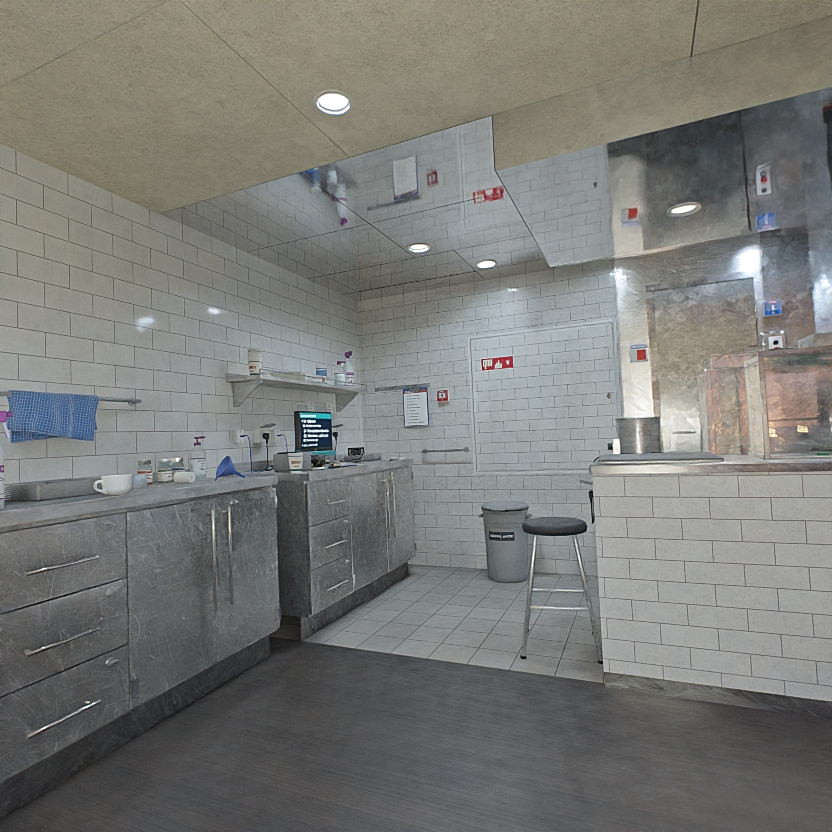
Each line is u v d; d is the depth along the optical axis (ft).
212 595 7.312
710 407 8.171
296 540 9.301
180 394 9.231
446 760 5.643
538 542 13.076
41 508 5.266
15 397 6.551
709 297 11.686
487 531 12.543
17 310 6.874
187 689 7.118
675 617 6.730
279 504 9.468
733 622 6.472
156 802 5.176
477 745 5.890
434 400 14.286
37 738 5.158
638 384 12.229
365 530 11.033
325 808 4.986
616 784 5.143
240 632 7.764
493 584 12.182
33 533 5.233
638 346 12.237
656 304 12.118
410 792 5.159
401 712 6.671
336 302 14.242
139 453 8.413
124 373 8.250
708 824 4.576
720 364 8.172
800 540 6.216
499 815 4.795
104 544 5.907
